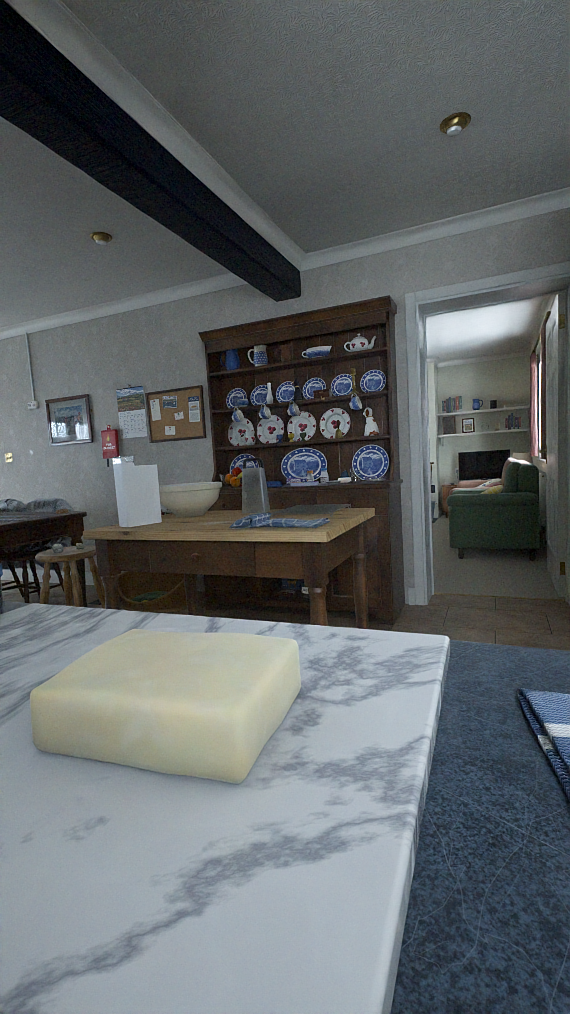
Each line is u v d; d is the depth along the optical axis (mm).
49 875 157
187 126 2036
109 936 136
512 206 2858
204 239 2505
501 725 253
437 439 7728
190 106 1926
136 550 1764
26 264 3258
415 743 215
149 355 4048
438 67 1816
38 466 4711
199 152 2190
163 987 122
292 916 138
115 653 253
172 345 3947
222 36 1628
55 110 1571
